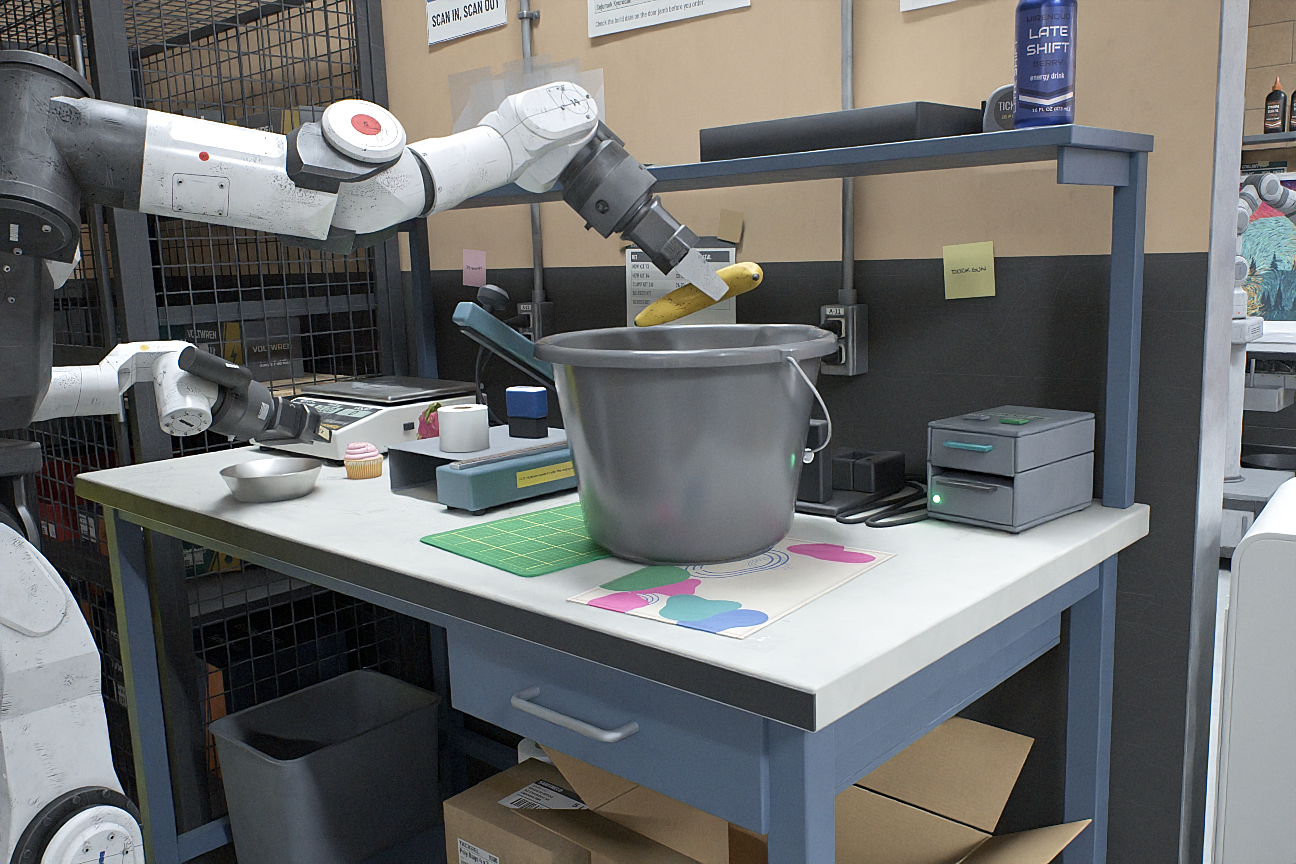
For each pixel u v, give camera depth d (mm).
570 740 1121
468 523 1453
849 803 1618
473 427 1585
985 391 1562
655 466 1163
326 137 1014
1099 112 1401
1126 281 1354
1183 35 1322
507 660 1173
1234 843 1436
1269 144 5596
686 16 1822
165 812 2003
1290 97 5504
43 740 1162
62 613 1134
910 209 1600
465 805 1791
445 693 2453
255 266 2914
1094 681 1429
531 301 2190
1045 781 1588
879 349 1669
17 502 1145
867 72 1614
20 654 1110
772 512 1214
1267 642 1375
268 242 2850
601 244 2035
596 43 1970
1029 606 1253
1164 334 1387
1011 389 1535
